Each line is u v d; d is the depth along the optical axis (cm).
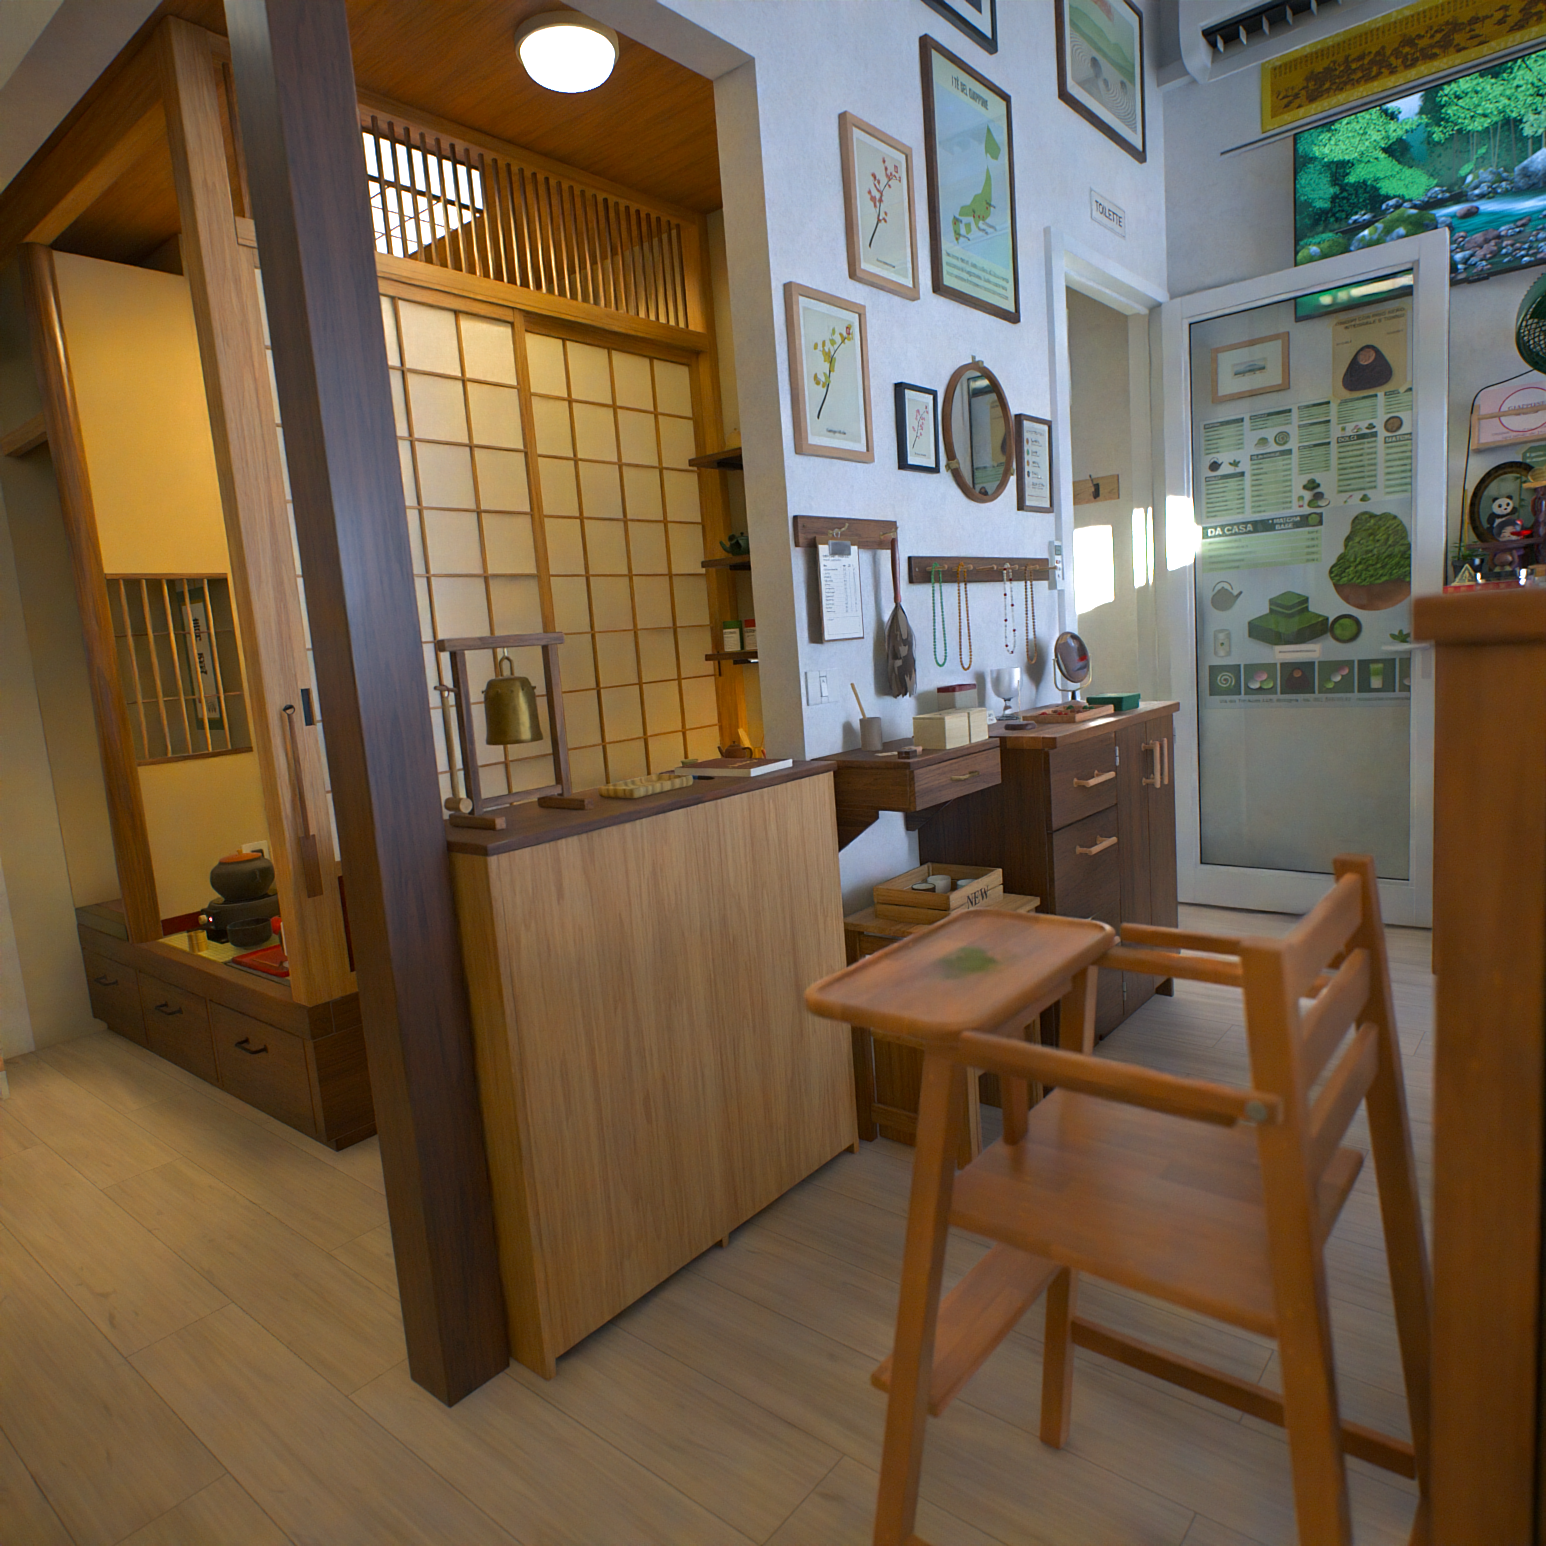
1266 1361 164.1
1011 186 295.9
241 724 352.4
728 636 346.1
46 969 352.0
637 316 322.8
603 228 350.2
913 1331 107.8
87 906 357.8
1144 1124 121.7
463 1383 169.1
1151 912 298.3
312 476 150.2
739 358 228.9
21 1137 282.3
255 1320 194.4
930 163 264.1
